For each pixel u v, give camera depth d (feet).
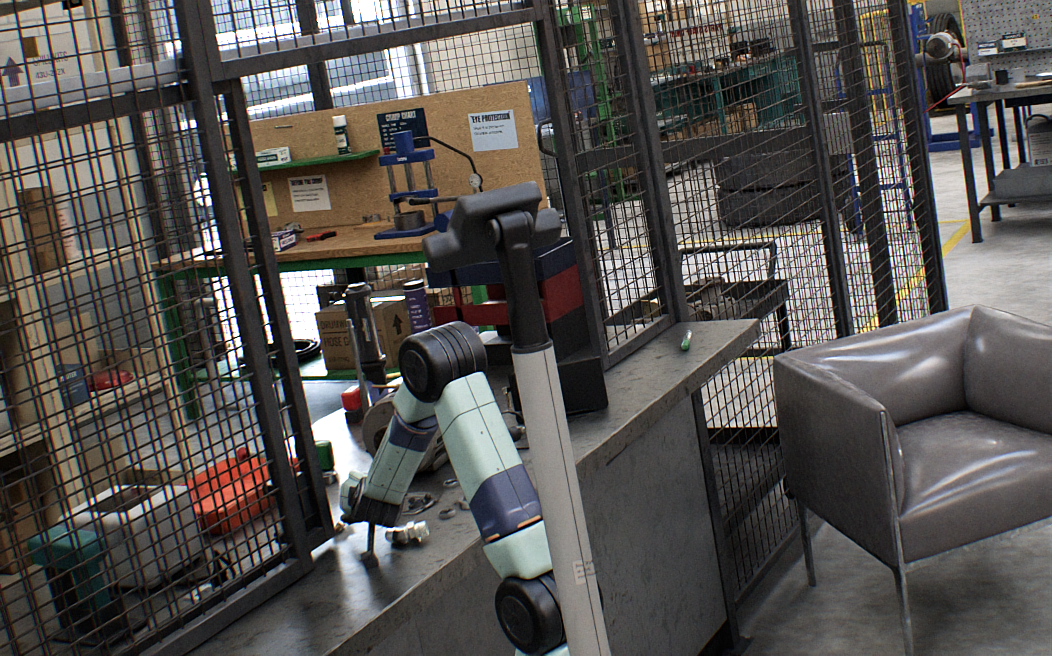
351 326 9.345
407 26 9.021
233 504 8.388
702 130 46.731
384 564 7.490
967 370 13.084
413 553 7.592
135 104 6.897
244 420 23.252
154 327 13.586
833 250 15.792
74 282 24.621
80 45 25.222
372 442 8.959
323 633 6.680
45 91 6.335
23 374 12.376
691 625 11.651
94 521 6.250
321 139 24.156
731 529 13.683
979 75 26.363
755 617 12.965
